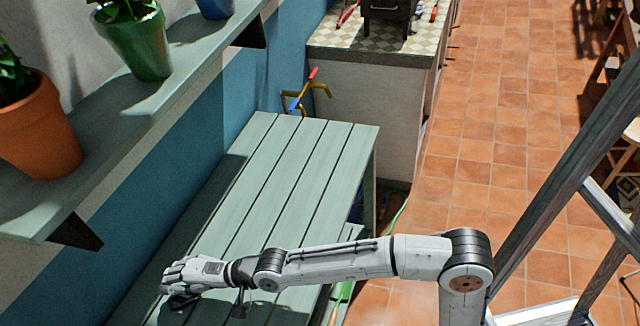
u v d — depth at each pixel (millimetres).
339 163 1154
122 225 873
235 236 1015
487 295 777
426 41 1625
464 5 3613
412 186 2209
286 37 1480
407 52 1577
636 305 1699
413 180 2112
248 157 1191
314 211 1046
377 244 704
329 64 1703
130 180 871
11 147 527
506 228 1993
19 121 502
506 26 3322
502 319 1503
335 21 1780
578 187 817
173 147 987
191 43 843
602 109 697
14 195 573
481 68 2938
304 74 1715
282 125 1283
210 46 831
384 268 694
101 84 755
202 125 1085
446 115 2601
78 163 605
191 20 914
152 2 677
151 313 884
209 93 1088
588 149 735
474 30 3309
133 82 755
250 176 1139
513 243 970
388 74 1666
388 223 2051
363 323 1709
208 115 1103
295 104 1384
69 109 707
